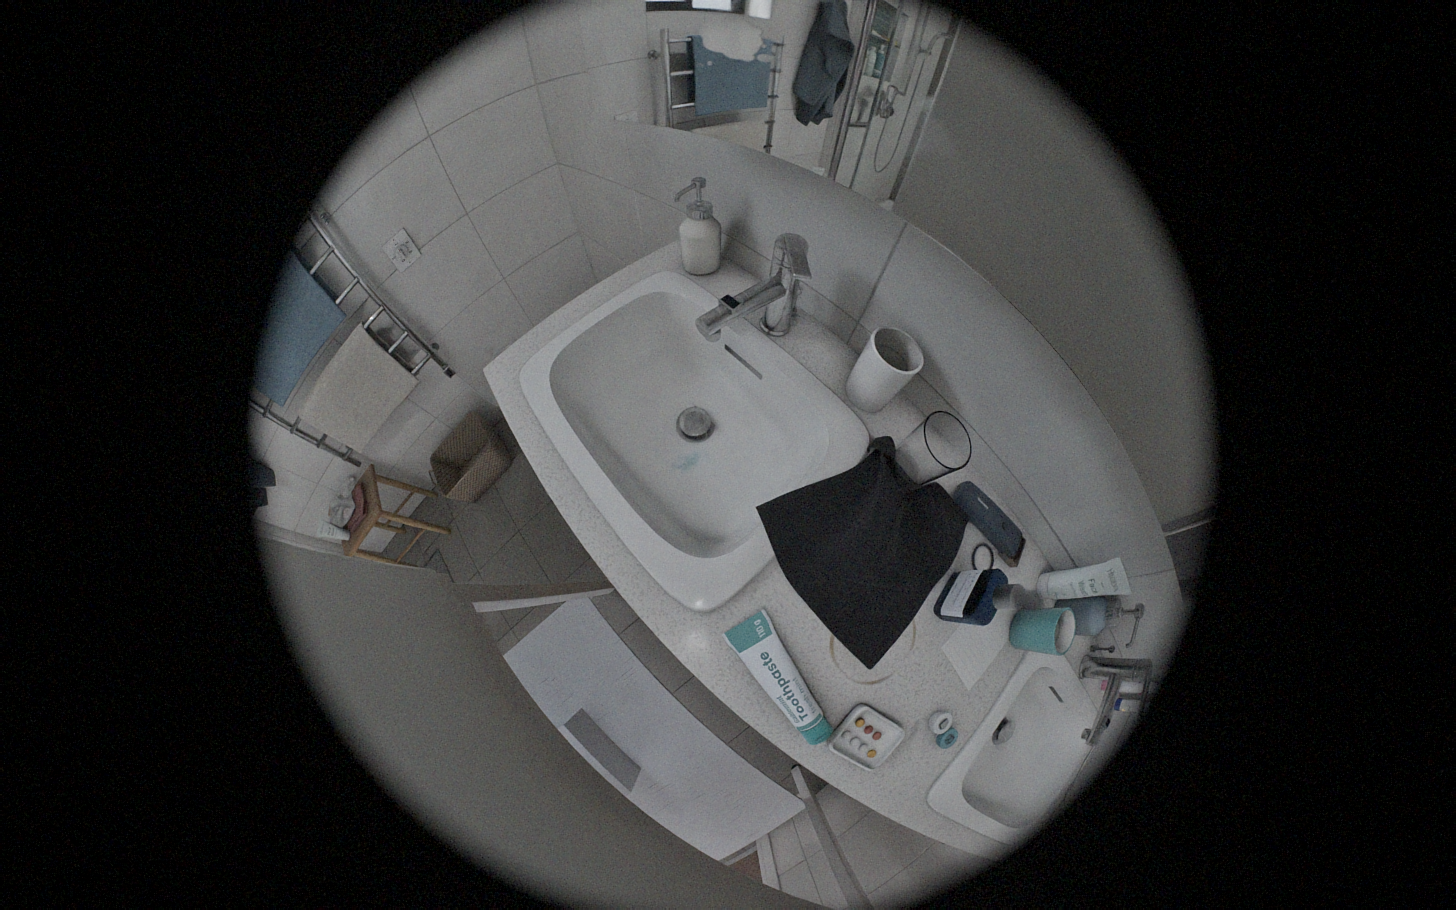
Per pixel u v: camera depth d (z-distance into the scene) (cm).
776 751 88.4
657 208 56.5
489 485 118.8
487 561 108.9
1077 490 26.0
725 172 38.0
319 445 46.7
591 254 104.8
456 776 11.2
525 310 104.9
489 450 106.0
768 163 32.2
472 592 37.3
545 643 80.8
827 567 32.9
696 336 54.1
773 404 50.2
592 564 112.7
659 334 56.1
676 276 50.2
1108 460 20.3
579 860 11.5
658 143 40.7
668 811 60.7
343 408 51.3
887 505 32.7
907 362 37.4
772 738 27.5
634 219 65.9
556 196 78.6
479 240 69.4
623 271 51.8
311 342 31.9
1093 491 23.6
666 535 39.2
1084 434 22.3
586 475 37.2
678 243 55.3
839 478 38.2
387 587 20.2
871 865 33.3
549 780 19.7
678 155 40.6
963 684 29.1
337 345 45.1
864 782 24.5
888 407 43.4
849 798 67.0
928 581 34.3
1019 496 35.7
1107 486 21.4
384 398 65.0
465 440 116.2
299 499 46.3
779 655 30.0
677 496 48.9
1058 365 21.7
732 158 35.0
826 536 35.7
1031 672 27.9
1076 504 26.8
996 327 26.0
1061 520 30.1
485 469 110.3
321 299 29.4
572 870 9.7
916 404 43.9
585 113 43.1
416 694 14.7
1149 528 16.2
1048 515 32.1
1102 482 21.9
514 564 109.7
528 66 33.4
